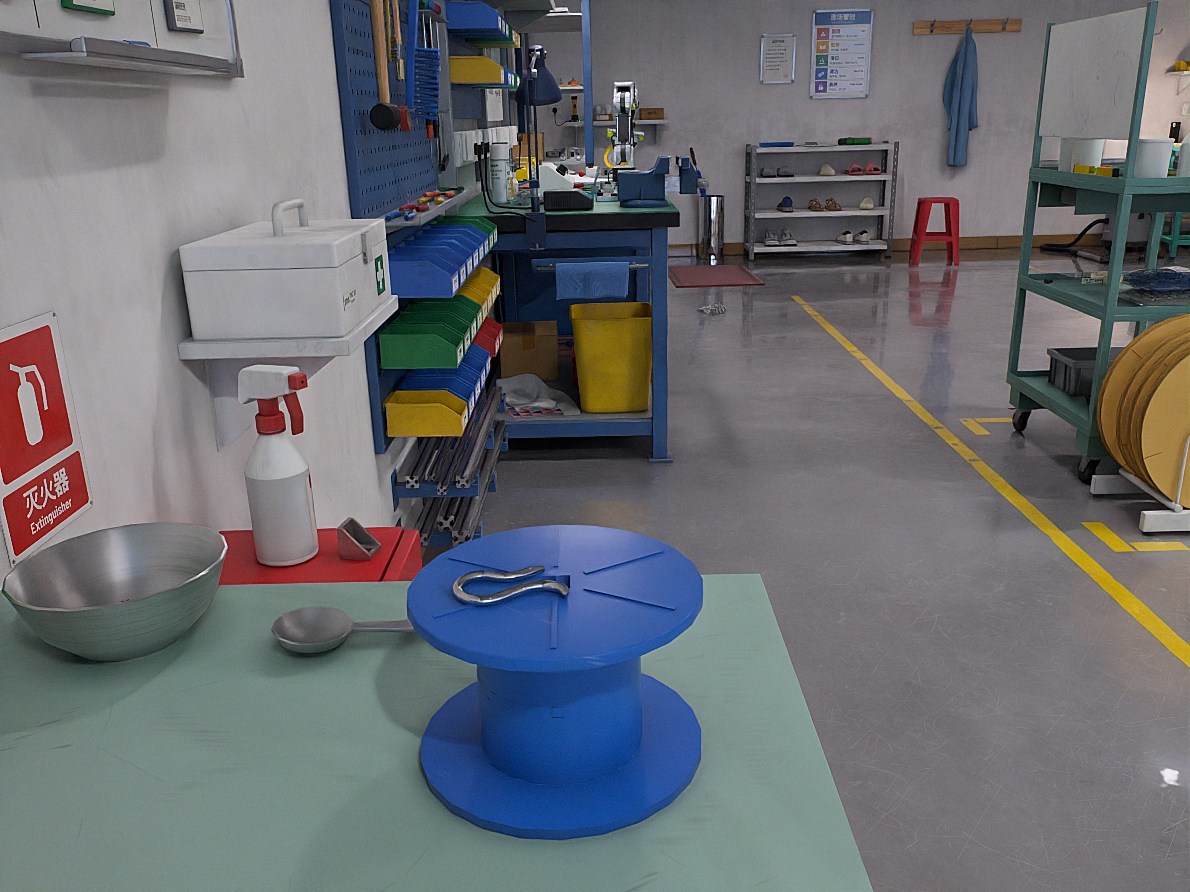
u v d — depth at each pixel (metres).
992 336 4.942
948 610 2.266
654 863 0.415
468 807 0.442
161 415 1.103
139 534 0.650
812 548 2.604
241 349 1.148
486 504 2.958
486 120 3.892
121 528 0.647
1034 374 3.467
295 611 0.604
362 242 1.243
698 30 7.461
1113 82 2.727
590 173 4.665
